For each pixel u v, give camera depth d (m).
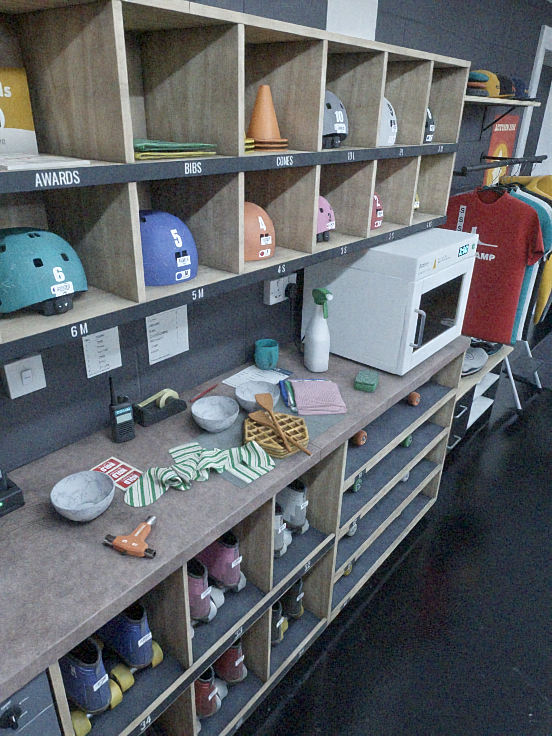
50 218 1.160
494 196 2.371
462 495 2.659
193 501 1.216
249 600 1.492
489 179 3.185
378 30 1.912
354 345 1.879
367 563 2.137
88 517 1.112
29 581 1.001
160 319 1.522
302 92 1.310
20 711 0.880
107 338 1.401
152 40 1.188
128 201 0.966
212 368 1.763
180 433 1.468
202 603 1.317
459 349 2.074
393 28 1.979
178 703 1.406
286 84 1.332
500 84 2.480
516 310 2.462
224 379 1.767
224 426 1.438
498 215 2.352
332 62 1.537
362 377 1.736
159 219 1.143
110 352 1.422
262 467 1.332
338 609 1.930
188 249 1.168
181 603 1.205
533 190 2.555
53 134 1.051
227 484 1.274
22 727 0.907
